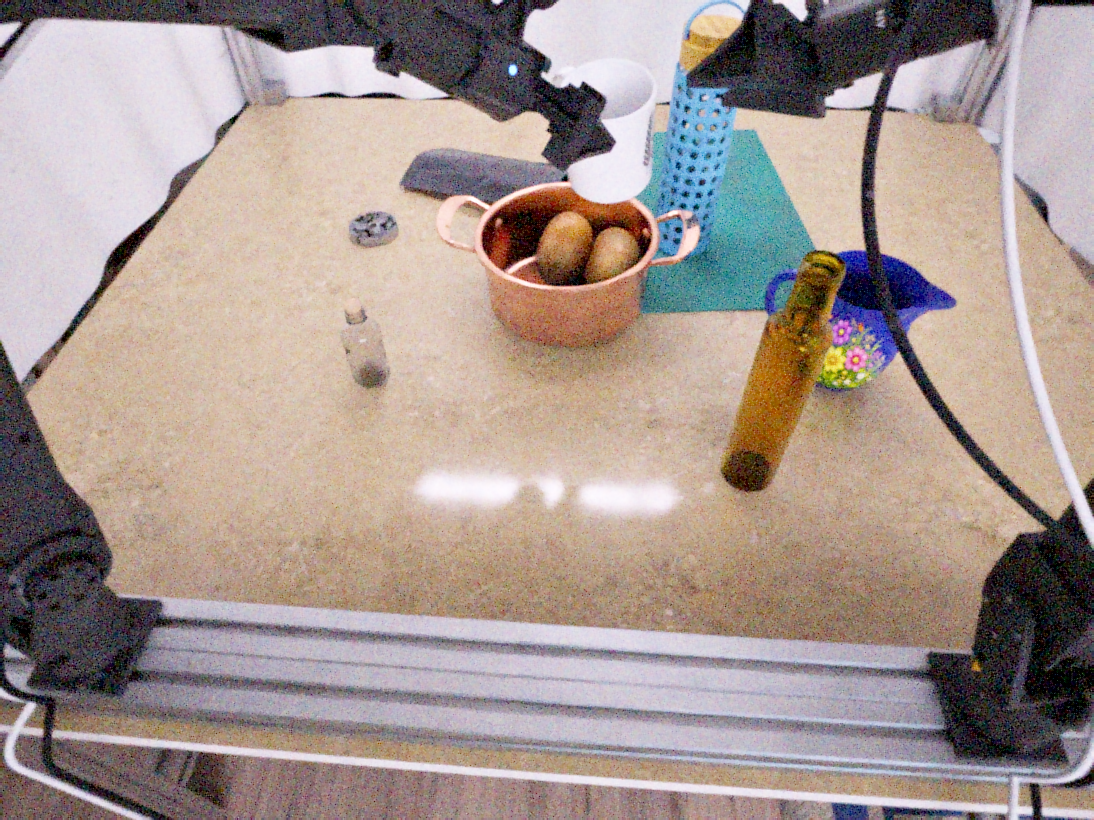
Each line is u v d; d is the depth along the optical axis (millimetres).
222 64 1061
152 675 480
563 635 489
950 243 858
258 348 747
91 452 655
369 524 599
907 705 454
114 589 560
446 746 477
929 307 589
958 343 739
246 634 499
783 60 453
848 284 685
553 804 1079
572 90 482
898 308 665
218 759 1127
